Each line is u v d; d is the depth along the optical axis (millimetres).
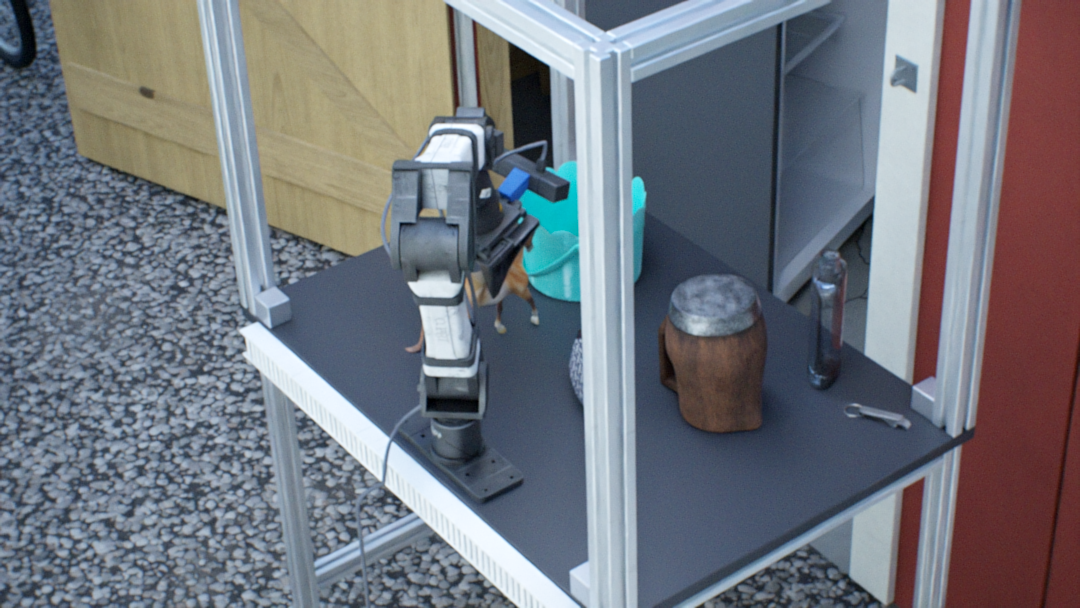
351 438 2725
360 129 4103
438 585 3527
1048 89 2693
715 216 3997
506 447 2661
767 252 3969
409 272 2388
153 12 4304
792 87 4363
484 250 2691
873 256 3102
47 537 3663
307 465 3803
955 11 2784
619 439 2244
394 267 2384
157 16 4303
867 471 2598
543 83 4884
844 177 4401
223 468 3804
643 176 4049
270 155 4303
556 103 3128
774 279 4029
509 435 2681
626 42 1977
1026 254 2846
